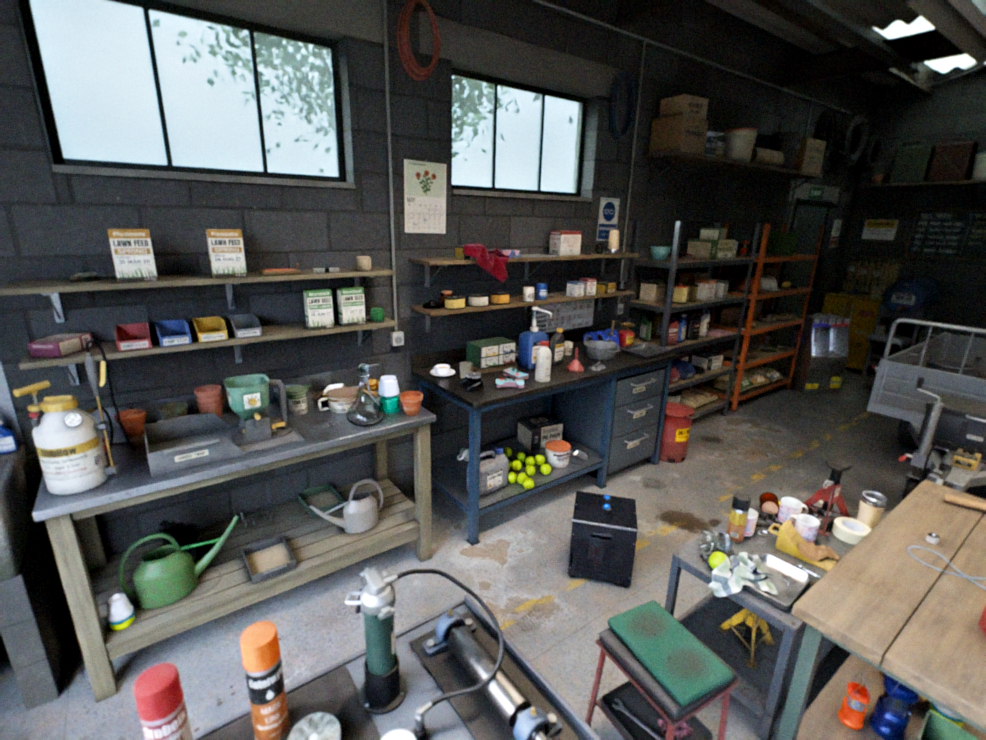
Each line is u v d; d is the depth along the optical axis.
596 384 3.385
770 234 4.864
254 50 2.250
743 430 4.431
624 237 3.856
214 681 1.949
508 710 0.964
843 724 1.590
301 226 2.444
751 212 4.913
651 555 2.743
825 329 5.375
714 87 4.079
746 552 1.884
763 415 4.790
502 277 2.890
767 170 4.422
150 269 1.939
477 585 2.489
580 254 3.450
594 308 3.886
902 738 1.534
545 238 3.404
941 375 3.294
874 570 1.473
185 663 2.023
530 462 3.202
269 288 2.429
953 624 1.279
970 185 5.265
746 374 5.199
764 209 5.047
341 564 2.355
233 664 2.024
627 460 3.540
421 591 2.441
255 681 0.899
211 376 2.373
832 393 5.464
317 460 2.811
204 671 1.990
